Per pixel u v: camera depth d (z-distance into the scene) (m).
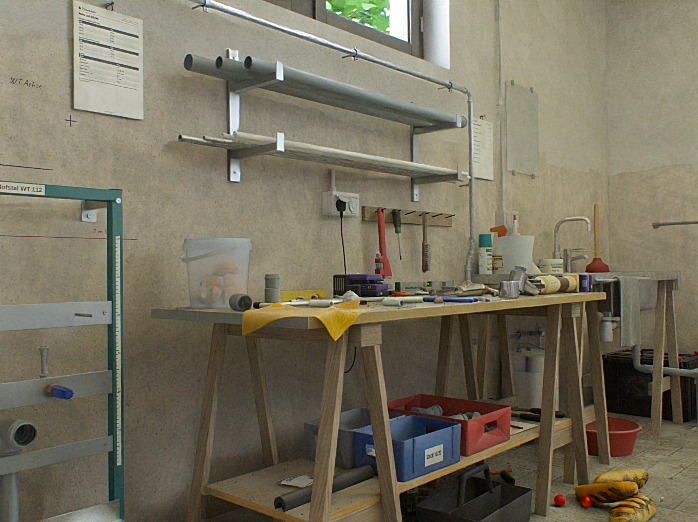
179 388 2.102
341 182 2.664
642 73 4.493
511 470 3.004
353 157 2.404
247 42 2.330
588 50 4.444
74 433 1.854
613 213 4.617
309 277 2.525
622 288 2.928
